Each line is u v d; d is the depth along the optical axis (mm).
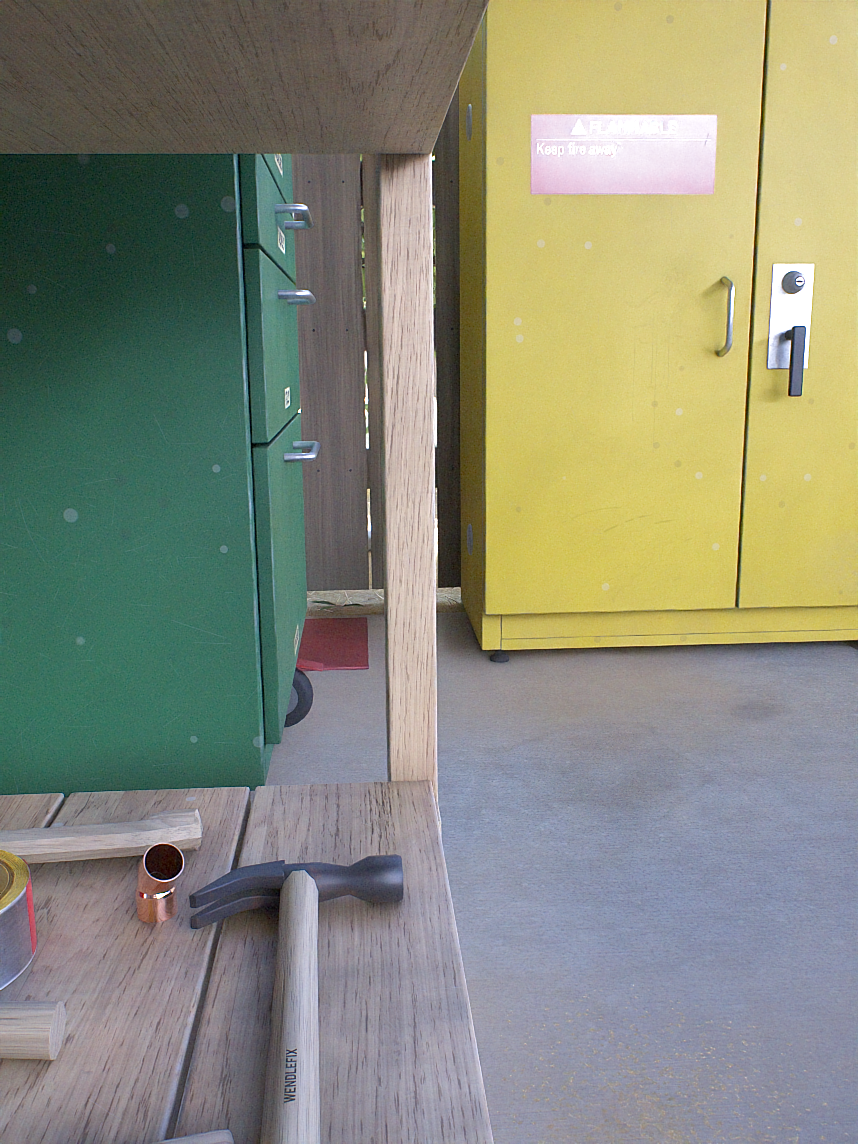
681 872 1148
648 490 1809
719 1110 790
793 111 1695
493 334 1739
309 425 2295
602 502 1809
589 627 1893
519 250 1713
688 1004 918
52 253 924
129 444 962
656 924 1045
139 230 925
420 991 557
